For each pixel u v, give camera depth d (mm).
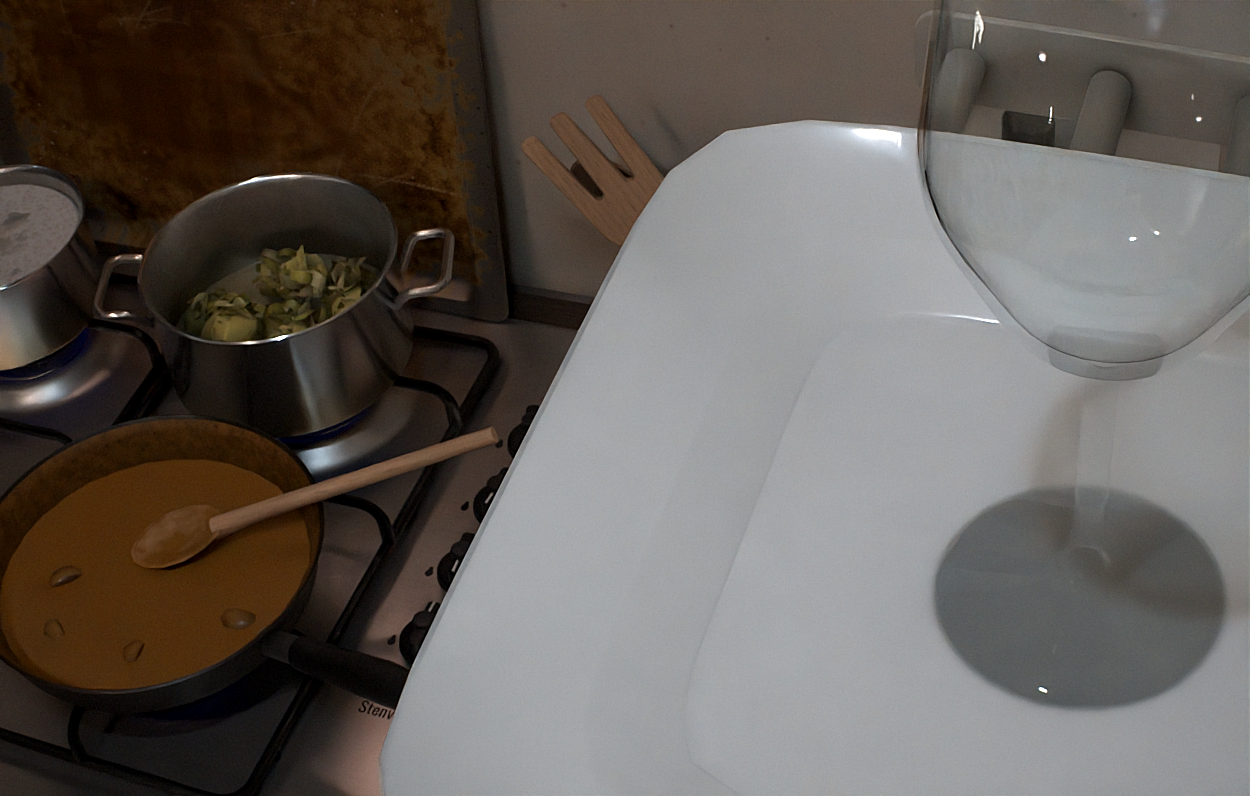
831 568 460
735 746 427
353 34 1411
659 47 1343
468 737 417
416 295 1361
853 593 454
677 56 1343
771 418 492
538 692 427
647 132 1397
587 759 417
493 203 1441
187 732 1266
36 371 1500
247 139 1505
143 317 1380
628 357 493
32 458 1456
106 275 1400
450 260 1377
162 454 1345
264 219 1460
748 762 424
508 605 441
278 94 1468
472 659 431
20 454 1460
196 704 1281
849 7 1269
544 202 1475
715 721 432
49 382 1495
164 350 1377
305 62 1441
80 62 1514
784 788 418
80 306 1466
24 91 1553
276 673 1295
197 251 1443
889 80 1298
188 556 1267
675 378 491
